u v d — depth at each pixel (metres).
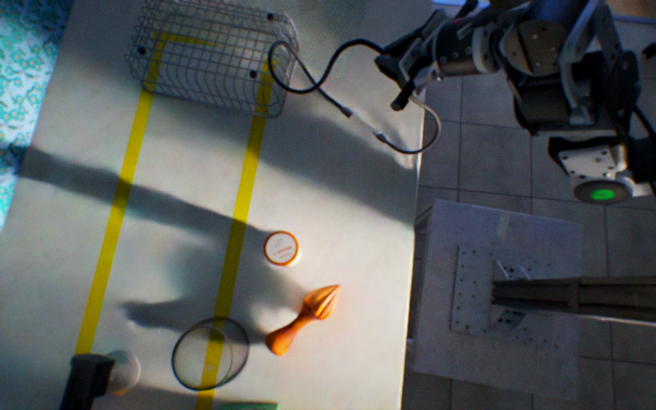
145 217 0.618
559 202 1.455
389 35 0.695
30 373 0.566
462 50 0.347
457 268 0.919
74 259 0.603
